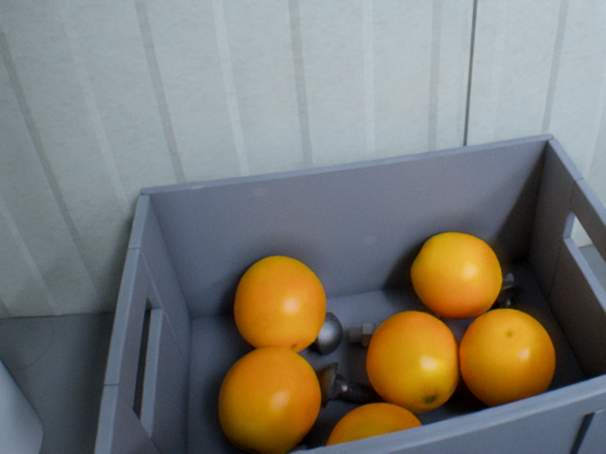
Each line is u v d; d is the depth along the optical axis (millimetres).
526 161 437
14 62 317
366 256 436
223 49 351
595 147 477
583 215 384
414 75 397
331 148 407
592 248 529
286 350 349
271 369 326
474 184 432
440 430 237
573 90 441
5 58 314
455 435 236
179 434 317
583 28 415
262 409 307
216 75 358
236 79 363
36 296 403
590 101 451
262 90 371
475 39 396
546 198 443
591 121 461
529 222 472
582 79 438
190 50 345
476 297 397
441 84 406
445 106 416
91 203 377
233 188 370
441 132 426
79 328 407
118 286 418
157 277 340
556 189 424
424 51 390
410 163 404
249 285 368
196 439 333
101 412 224
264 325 353
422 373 339
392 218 424
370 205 412
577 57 426
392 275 455
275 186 379
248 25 348
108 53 331
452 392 355
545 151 438
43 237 379
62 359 380
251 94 371
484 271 404
